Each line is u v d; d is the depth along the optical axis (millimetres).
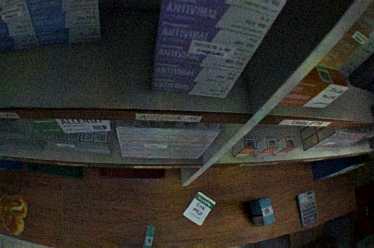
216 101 274
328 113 323
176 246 649
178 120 271
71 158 421
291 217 781
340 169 721
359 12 116
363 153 653
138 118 257
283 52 210
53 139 365
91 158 434
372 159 1091
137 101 248
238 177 803
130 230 636
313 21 159
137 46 283
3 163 579
